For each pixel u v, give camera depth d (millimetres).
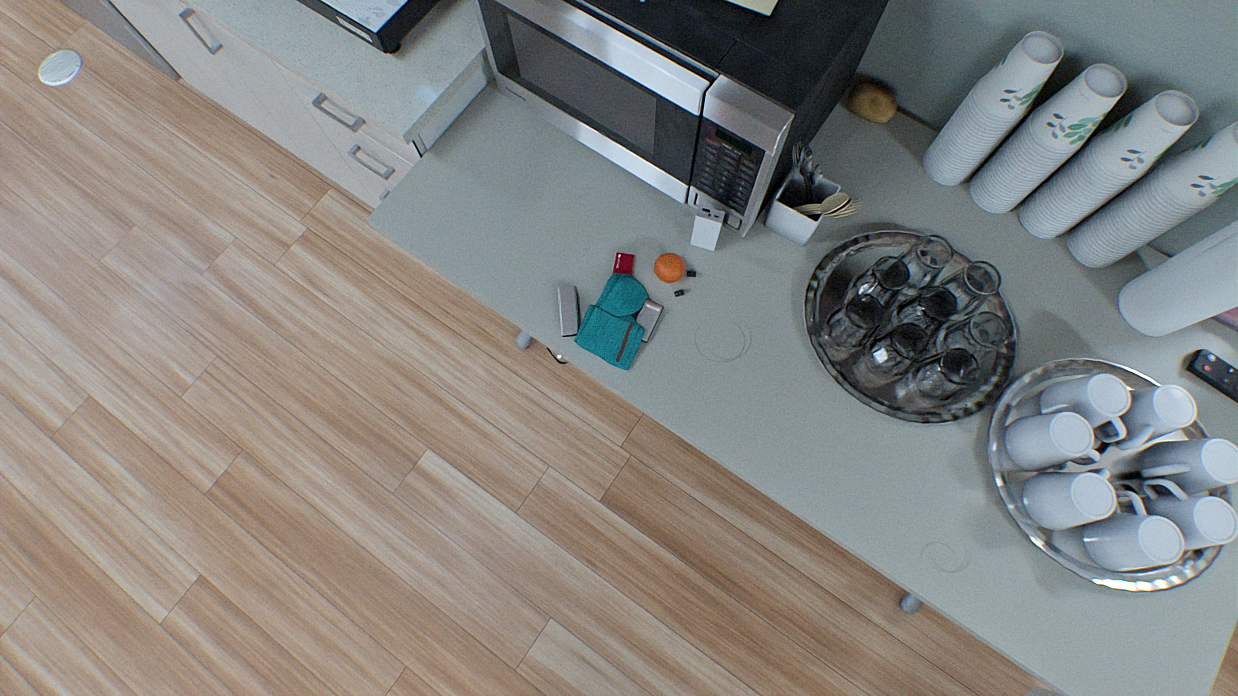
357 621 1685
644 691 1622
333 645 1669
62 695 1642
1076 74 1004
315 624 1685
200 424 1856
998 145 1201
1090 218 1105
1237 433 1046
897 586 1685
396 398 1868
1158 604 969
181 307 1970
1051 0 937
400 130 1129
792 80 887
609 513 1757
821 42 906
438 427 1840
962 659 1628
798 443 1057
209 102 2202
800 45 905
